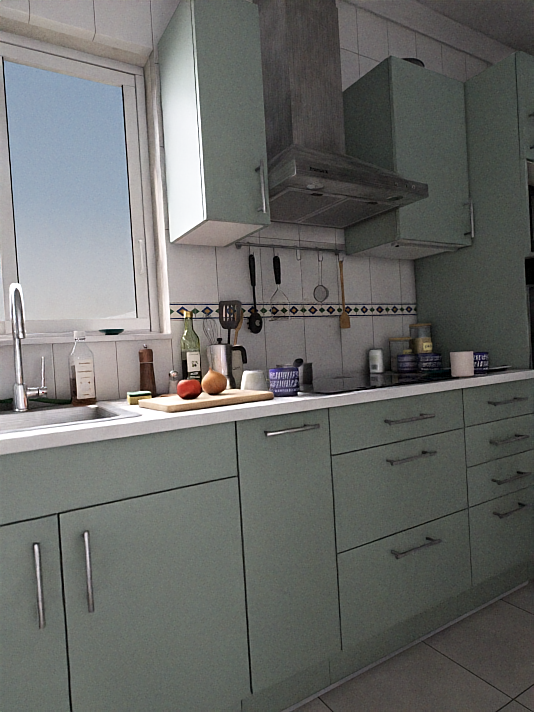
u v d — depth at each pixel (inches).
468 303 83.10
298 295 78.77
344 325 80.46
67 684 38.55
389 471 57.51
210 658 45.08
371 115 76.41
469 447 65.44
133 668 41.32
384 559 56.92
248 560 47.32
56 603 38.19
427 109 76.27
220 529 45.77
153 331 70.84
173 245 67.61
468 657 59.84
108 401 60.44
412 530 59.46
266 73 72.03
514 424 70.98
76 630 38.95
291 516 50.05
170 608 43.10
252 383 58.37
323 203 66.86
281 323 76.97
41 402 58.56
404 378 66.86
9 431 37.75
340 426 53.62
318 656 51.68
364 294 86.37
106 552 40.24
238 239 67.42
